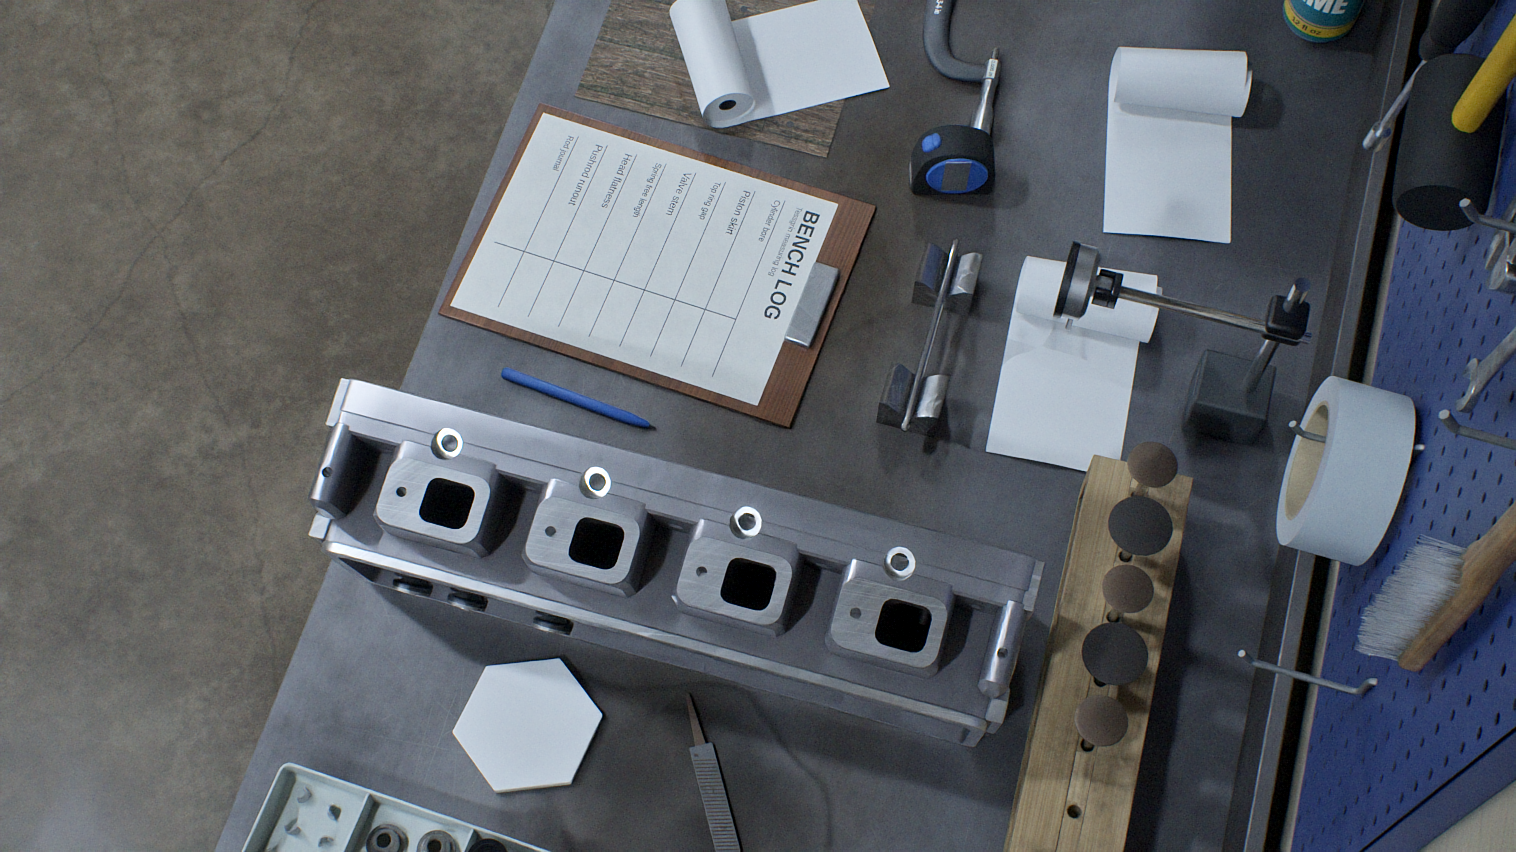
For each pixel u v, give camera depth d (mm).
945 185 1757
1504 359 1032
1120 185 1784
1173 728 1579
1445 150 1227
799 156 1798
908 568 1423
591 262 1747
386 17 2952
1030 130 1809
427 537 1444
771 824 1547
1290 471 1353
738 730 1578
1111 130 1809
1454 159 1223
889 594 1408
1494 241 1099
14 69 2912
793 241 1756
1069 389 1700
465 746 1563
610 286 1738
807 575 1465
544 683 1584
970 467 1672
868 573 1413
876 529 1420
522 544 1481
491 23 2948
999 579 1407
